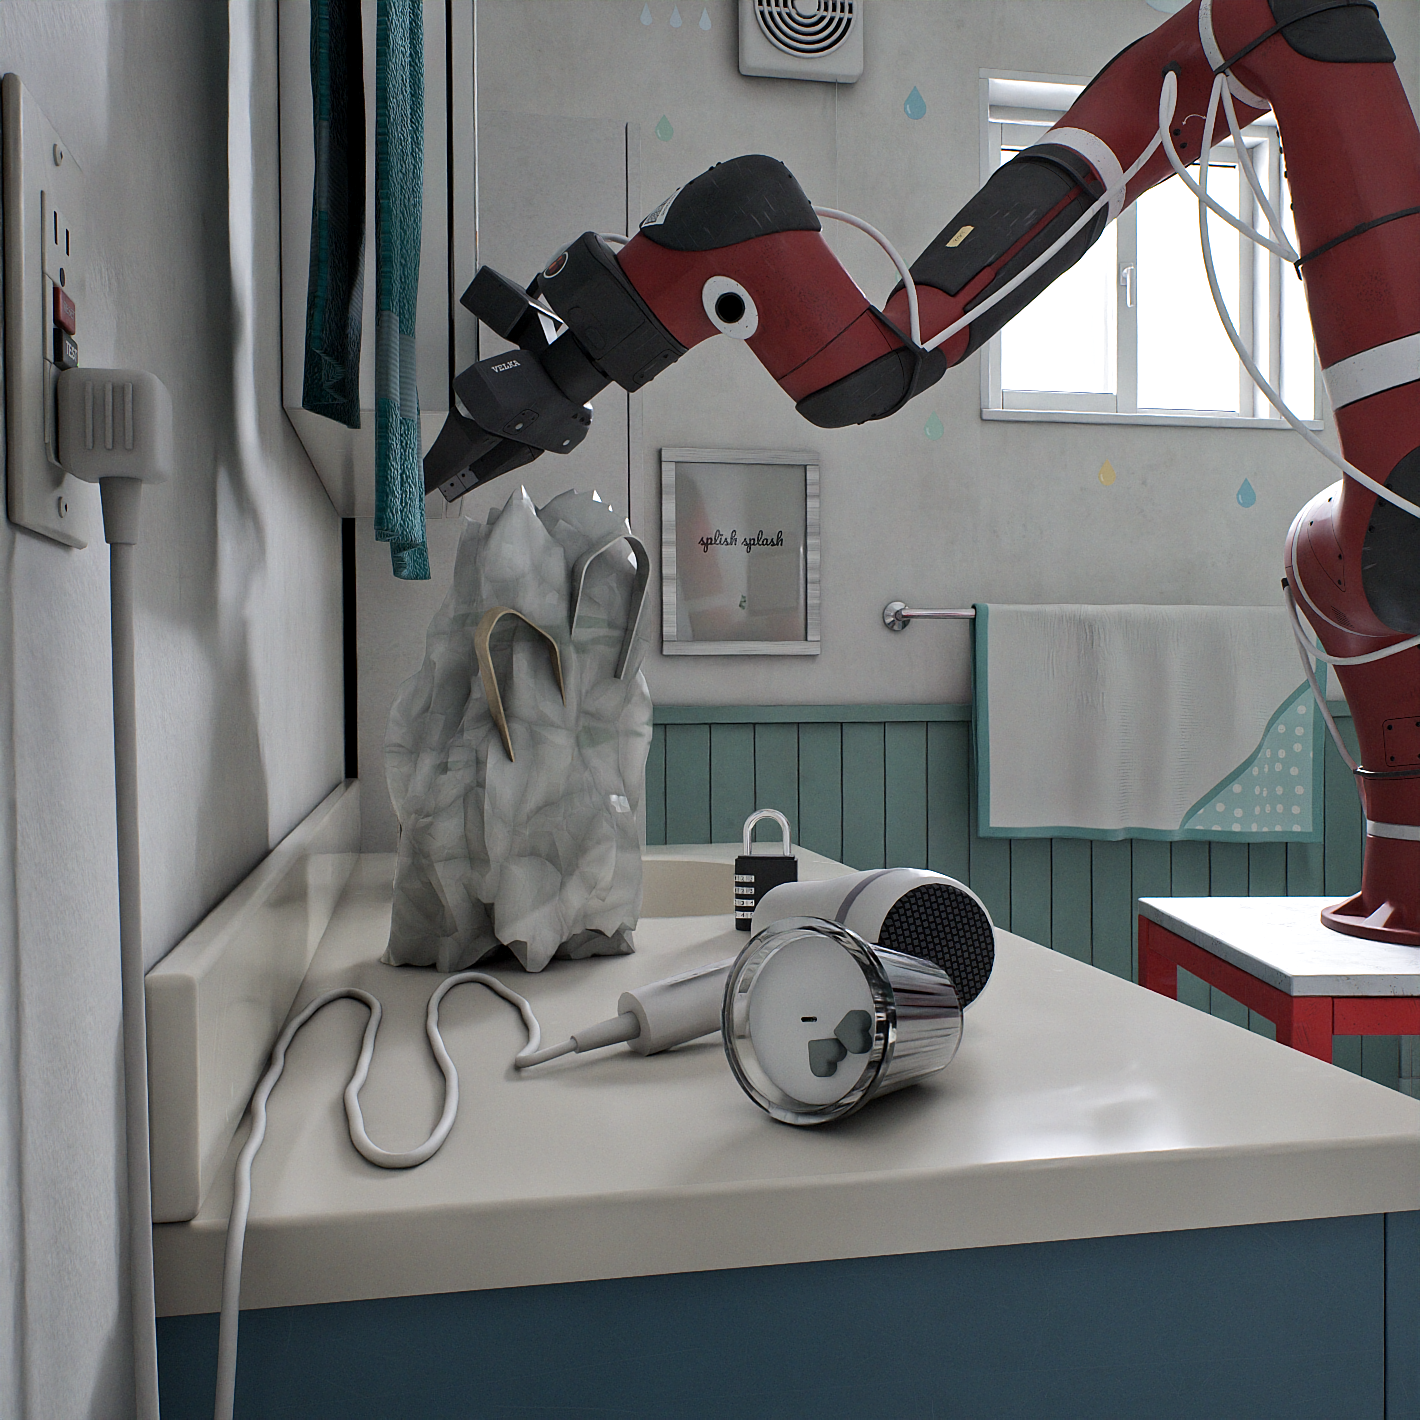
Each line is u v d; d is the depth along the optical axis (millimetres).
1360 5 1003
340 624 1707
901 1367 572
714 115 2283
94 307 457
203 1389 521
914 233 2349
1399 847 1185
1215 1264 598
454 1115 624
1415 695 1180
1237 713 2350
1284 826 2400
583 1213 534
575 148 1798
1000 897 2388
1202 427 2453
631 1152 585
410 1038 781
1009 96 2441
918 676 2361
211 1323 521
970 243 1037
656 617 2276
